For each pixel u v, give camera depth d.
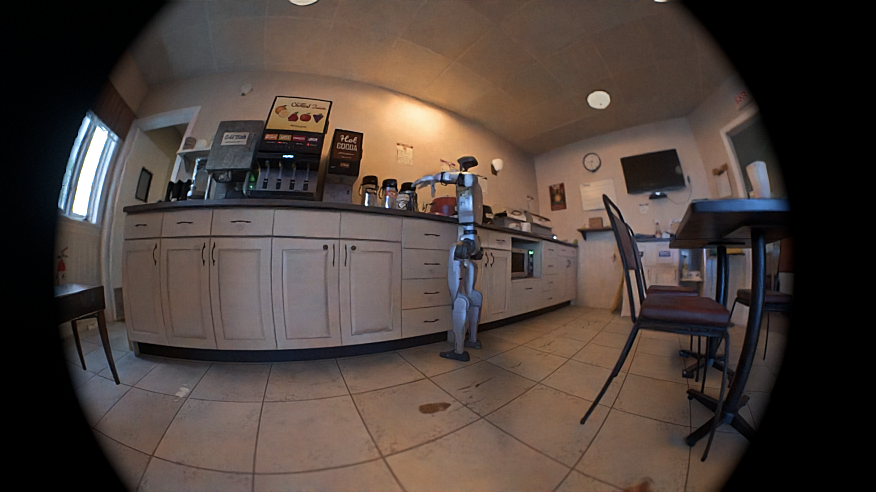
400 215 1.328
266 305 0.935
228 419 0.442
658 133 1.326
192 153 0.900
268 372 0.871
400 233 1.326
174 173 0.889
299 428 0.539
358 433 0.578
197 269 0.721
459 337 1.244
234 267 0.843
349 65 1.472
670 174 1.307
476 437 0.569
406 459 0.476
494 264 1.757
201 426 0.336
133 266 0.440
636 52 0.584
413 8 0.853
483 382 0.953
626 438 0.348
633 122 1.561
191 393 0.461
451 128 2.367
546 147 2.933
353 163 1.322
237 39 0.643
